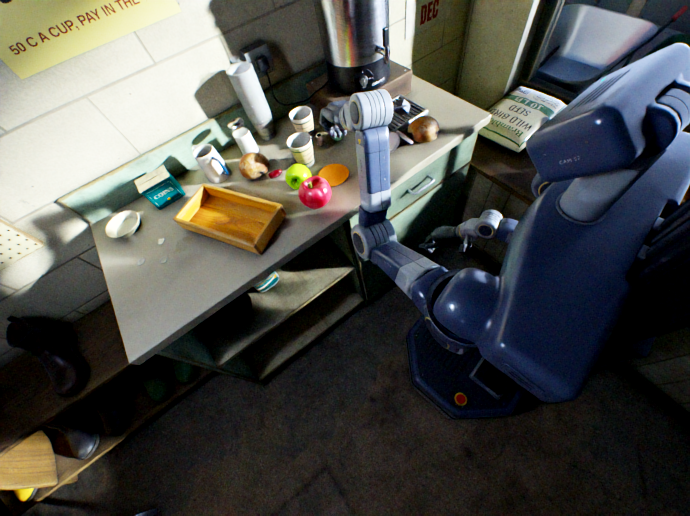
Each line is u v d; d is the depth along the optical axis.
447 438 1.280
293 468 1.295
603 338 0.347
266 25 0.925
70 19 0.672
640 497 1.101
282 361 1.442
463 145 1.075
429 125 0.931
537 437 1.240
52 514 1.315
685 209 0.372
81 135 0.823
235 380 1.527
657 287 0.375
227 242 0.840
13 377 1.092
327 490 1.239
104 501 1.321
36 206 0.865
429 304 0.479
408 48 1.324
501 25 1.319
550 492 1.145
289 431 1.373
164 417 1.476
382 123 0.551
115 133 0.867
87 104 0.788
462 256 1.729
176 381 1.464
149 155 0.948
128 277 0.841
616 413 1.247
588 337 0.348
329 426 1.363
